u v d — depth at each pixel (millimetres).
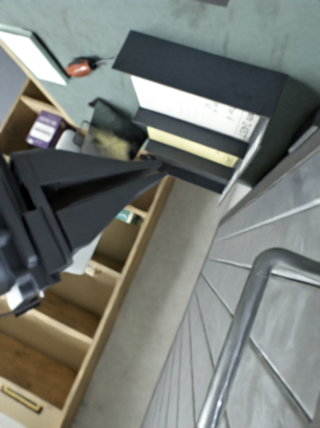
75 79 489
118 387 1327
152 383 1316
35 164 116
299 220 261
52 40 398
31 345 1396
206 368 395
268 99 276
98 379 1343
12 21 396
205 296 713
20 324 1423
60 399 1131
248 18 238
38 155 118
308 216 243
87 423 1310
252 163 528
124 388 1323
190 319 844
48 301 1319
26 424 1325
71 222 115
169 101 372
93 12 309
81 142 564
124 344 1364
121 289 1194
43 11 345
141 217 1368
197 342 556
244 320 166
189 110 374
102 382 1338
